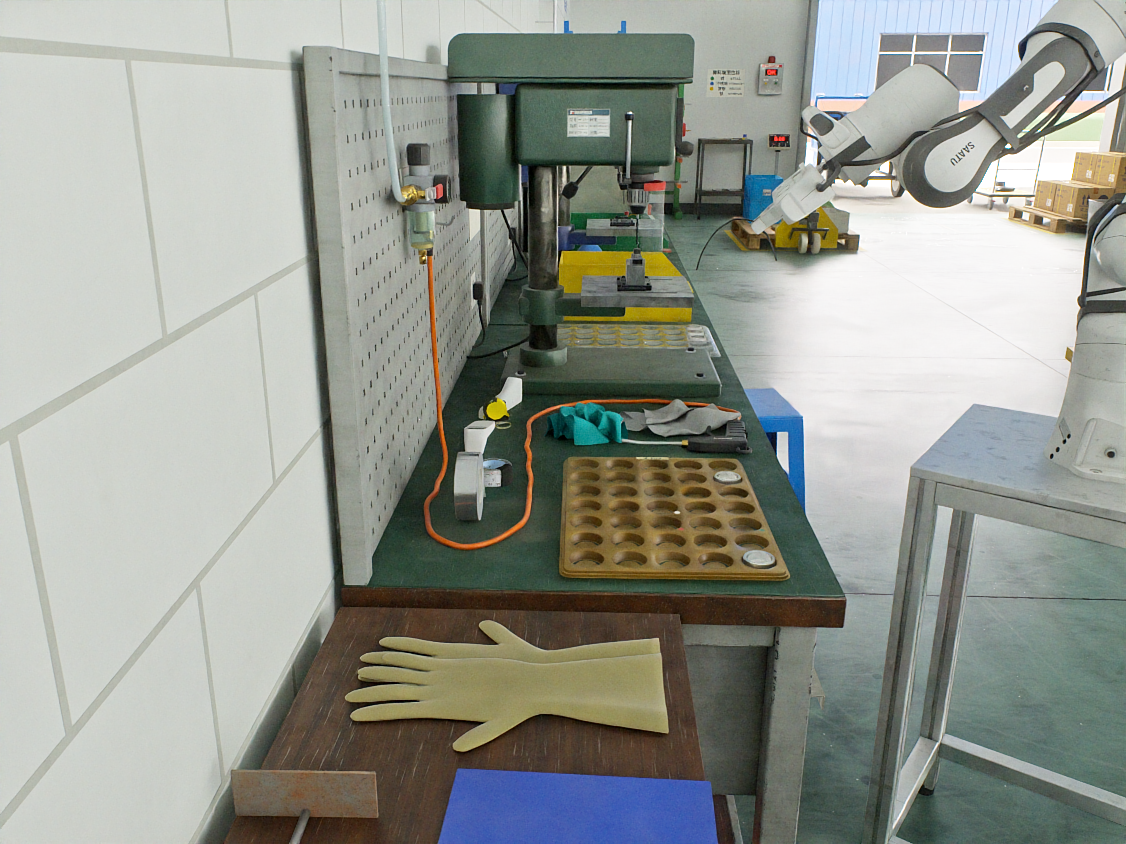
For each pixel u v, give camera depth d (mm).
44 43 559
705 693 1311
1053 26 1245
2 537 527
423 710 940
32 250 551
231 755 871
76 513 602
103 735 640
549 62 1770
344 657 1042
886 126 1332
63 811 593
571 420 1667
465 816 811
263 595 948
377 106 1257
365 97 1192
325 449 1160
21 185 539
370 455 1248
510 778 856
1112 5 1226
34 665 559
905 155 1320
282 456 999
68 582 594
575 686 971
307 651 1100
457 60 1774
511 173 1879
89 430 615
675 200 11212
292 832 797
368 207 1216
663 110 1811
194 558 781
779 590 1185
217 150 816
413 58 1677
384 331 1320
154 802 717
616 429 1674
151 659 708
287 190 1002
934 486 1461
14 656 540
